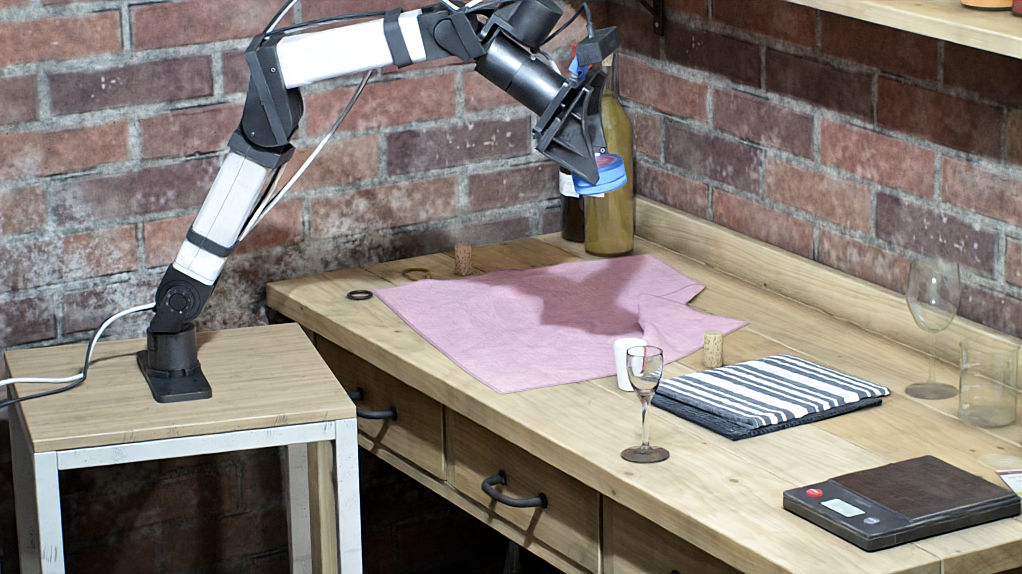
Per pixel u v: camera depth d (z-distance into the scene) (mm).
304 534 3772
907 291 3598
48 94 3727
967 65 3418
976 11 3170
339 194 3990
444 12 3291
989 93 3391
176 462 3959
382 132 4004
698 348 3589
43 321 3800
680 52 3986
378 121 3995
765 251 3838
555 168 4170
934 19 3139
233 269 3933
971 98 3421
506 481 3453
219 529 4022
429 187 4064
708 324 3688
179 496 3974
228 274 3931
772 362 3486
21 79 3701
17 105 3706
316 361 3543
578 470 3218
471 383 3472
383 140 4007
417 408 3646
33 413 3366
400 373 3596
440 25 3290
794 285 3788
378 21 3328
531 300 3817
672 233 4045
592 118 3365
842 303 3696
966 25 3092
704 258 3979
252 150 3360
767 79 3804
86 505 3903
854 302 3671
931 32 3147
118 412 3362
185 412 3357
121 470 3916
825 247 3746
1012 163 3373
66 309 3816
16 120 3711
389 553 4185
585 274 3937
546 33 3306
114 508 3925
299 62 3329
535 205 4169
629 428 3294
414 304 3812
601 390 3435
